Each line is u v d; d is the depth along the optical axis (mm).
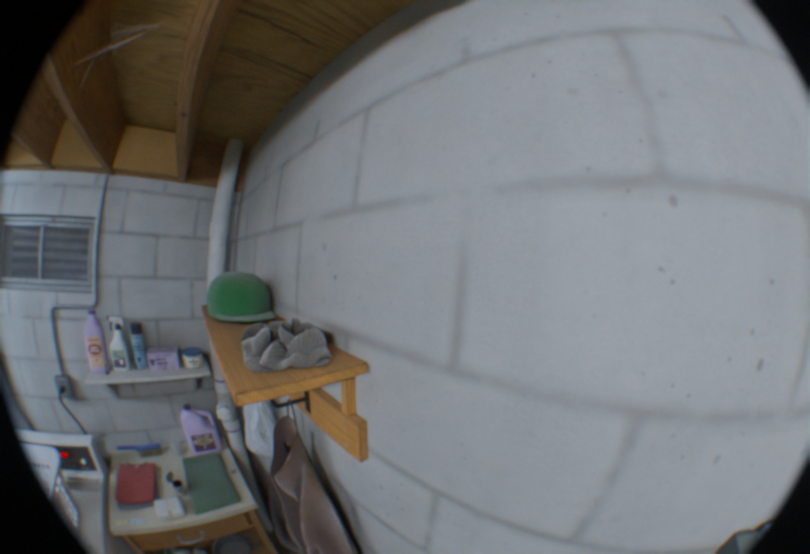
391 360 327
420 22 315
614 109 157
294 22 353
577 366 185
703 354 110
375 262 351
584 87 173
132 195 604
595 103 169
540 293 212
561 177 198
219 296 452
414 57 320
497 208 240
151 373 614
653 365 141
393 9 354
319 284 451
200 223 922
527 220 221
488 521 217
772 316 58
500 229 238
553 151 202
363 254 369
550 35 184
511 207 231
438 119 288
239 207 1049
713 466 70
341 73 471
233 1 179
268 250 663
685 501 77
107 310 528
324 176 461
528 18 196
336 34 421
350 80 438
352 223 390
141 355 611
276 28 357
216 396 981
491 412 234
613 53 143
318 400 424
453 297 270
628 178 158
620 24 125
